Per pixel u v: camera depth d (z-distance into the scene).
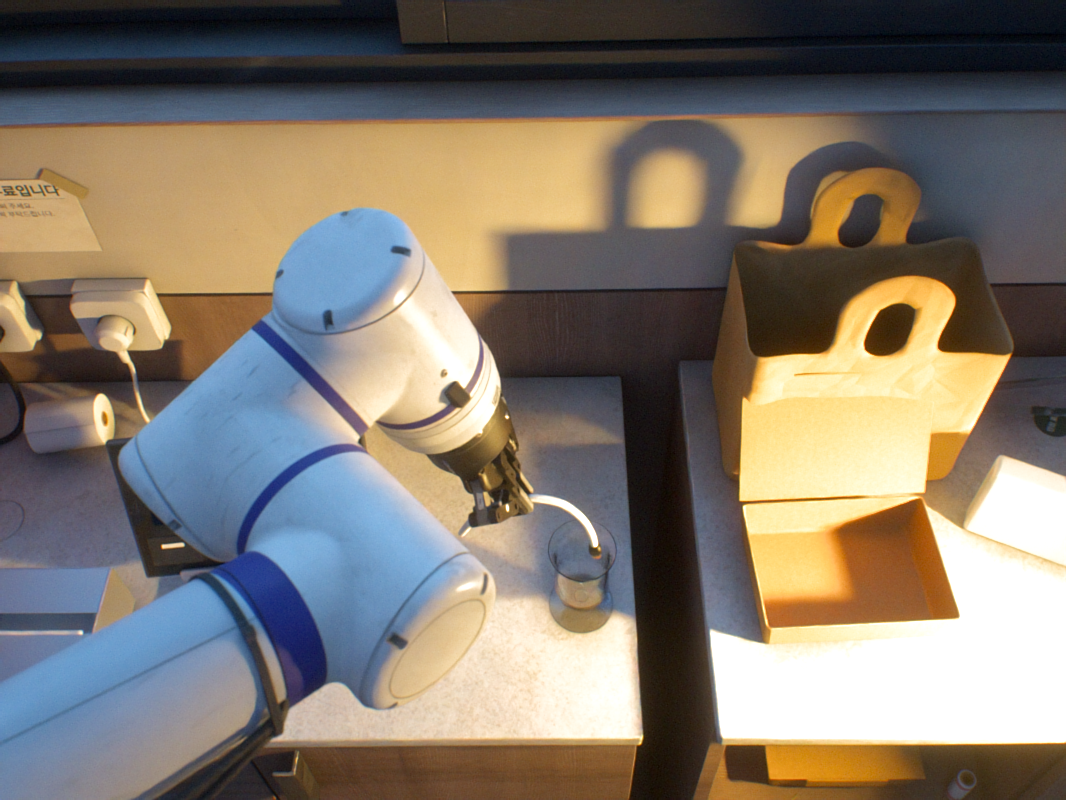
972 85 0.984
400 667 0.564
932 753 1.367
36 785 0.459
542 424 1.255
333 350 0.642
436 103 0.985
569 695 1.050
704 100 0.979
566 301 1.194
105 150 1.024
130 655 0.503
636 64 0.992
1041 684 1.018
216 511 0.620
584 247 1.125
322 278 0.649
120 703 0.488
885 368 1.014
